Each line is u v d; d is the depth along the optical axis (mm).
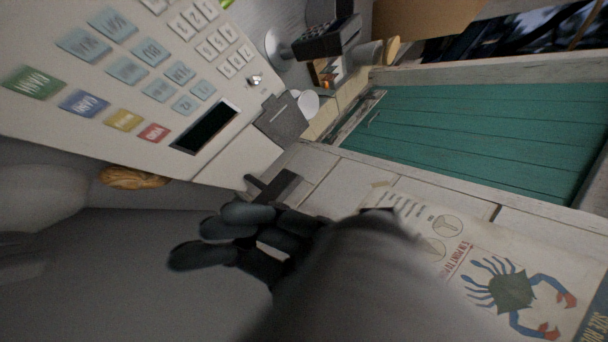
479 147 478
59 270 197
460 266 262
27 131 141
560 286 214
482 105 540
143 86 173
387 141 621
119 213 338
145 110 182
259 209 62
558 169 384
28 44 125
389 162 410
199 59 191
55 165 233
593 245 221
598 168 348
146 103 180
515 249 247
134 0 145
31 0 118
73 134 158
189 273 282
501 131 476
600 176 340
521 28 40766
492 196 292
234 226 62
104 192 298
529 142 434
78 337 155
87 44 138
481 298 236
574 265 218
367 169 424
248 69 229
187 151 227
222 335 216
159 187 366
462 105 570
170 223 388
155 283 238
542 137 428
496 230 266
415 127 602
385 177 393
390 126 652
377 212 56
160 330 189
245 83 235
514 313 218
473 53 3649
